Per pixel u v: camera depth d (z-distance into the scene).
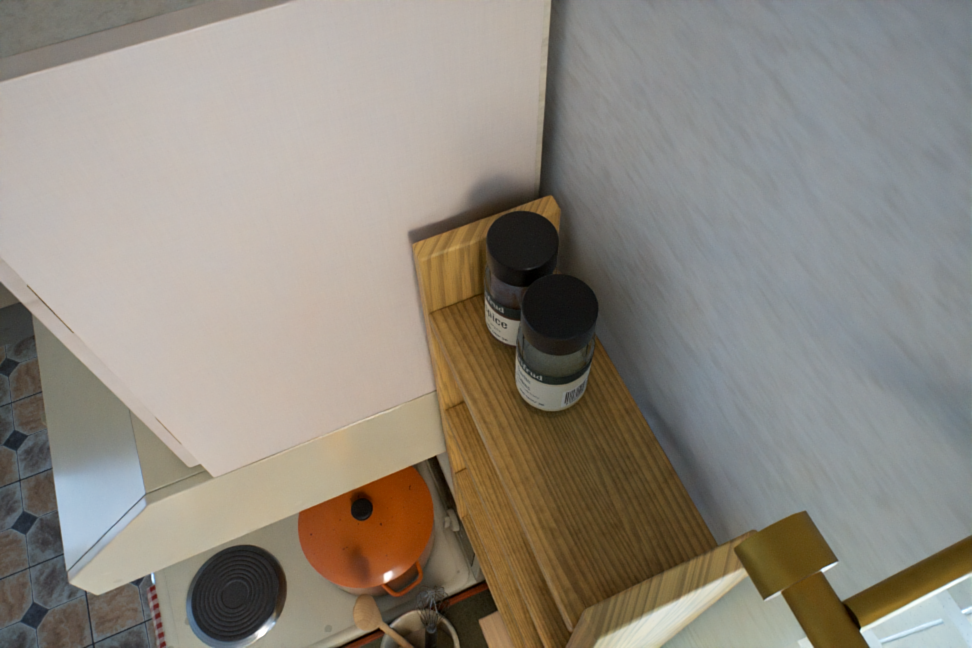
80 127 0.336
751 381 0.353
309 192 0.426
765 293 0.315
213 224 0.416
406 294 0.548
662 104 0.340
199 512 0.694
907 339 0.246
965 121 0.198
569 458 0.462
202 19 0.325
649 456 0.462
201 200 0.398
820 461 0.321
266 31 0.336
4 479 2.461
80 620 2.234
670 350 0.428
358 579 1.290
